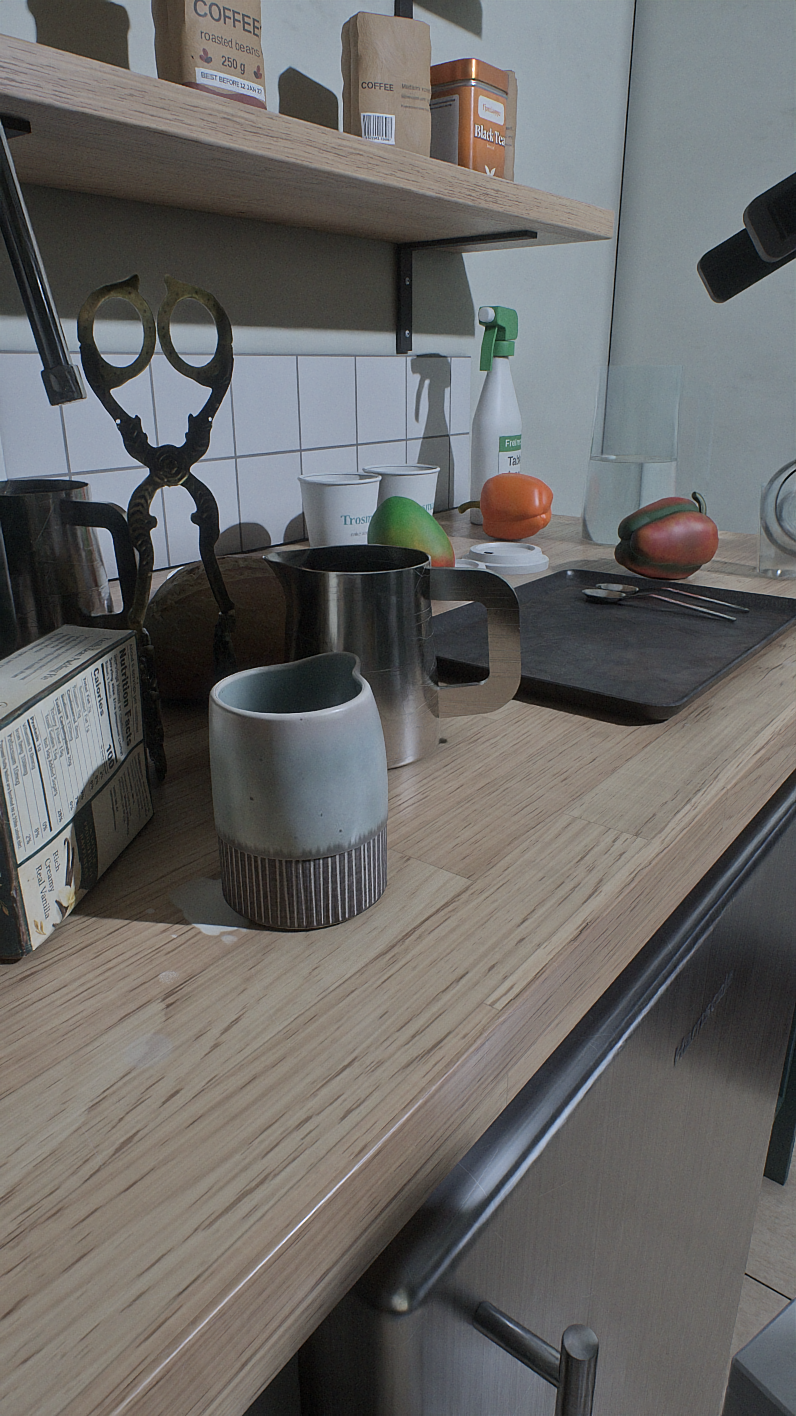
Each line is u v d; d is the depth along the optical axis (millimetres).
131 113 550
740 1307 1131
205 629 518
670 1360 642
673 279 1481
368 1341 283
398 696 441
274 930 324
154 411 860
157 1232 211
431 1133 257
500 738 490
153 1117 243
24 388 755
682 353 1506
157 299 845
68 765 319
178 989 293
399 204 823
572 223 977
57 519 565
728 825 447
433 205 829
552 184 1327
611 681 566
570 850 376
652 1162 473
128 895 346
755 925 551
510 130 1012
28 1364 183
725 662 601
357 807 313
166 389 865
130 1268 202
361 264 1048
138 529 400
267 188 747
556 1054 368
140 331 838
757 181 1367
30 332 755
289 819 305
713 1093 560
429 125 884
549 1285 376
